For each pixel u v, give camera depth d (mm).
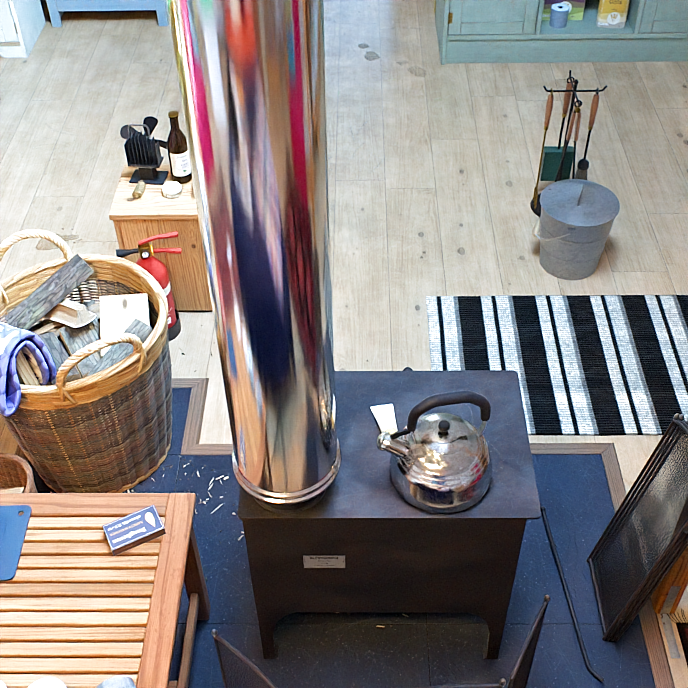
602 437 2684
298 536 1858
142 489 2565
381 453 1910
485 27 4103
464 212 3447
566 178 3450
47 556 1907
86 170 3675
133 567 1890
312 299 1431
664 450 2032
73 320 2365
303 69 1169
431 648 2223
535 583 2342
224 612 2297
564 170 3424
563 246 3068
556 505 2508
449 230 3372
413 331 3005
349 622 2274
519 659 1621
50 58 4323
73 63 4286
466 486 1767
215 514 2503
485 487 1809
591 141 3769
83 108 4005
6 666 1739
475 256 3267
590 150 3723
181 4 1106
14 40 4270
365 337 2988
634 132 3811
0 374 2064
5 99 4068
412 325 3024
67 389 2160
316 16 1150
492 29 4110
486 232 3361
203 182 1286
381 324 3030
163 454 2613
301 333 1460
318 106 1232
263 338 1449
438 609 2047
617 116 3899
